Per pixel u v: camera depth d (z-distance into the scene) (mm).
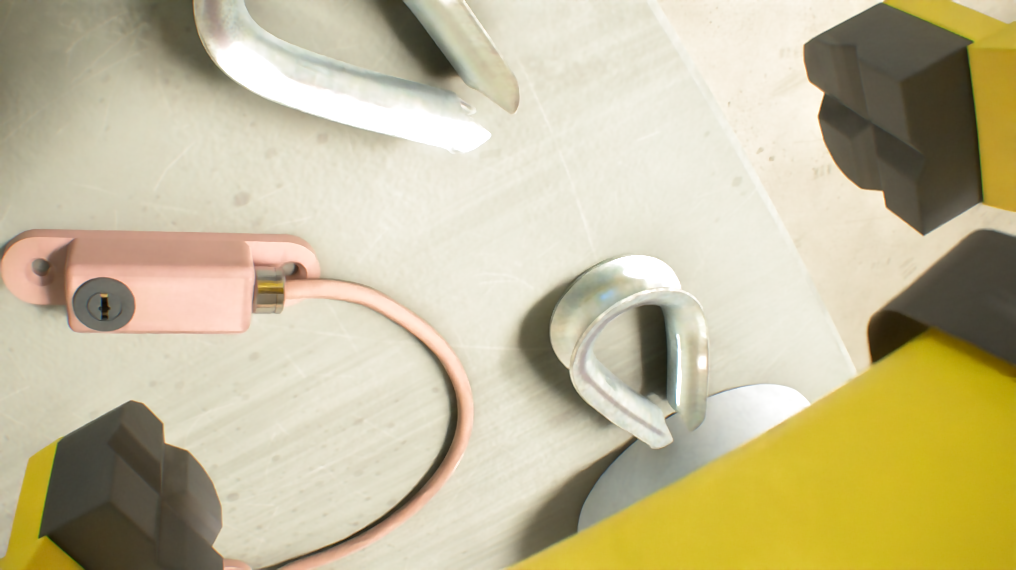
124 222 182
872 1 1123
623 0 193
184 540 75
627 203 231
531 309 242
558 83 201
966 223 1534
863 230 1420
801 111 1203
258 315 211
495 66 173
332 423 242
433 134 177
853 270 1478
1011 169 70
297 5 167
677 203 237
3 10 143
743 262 262
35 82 155
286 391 229
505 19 186
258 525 259
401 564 297
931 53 67
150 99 167
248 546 263
